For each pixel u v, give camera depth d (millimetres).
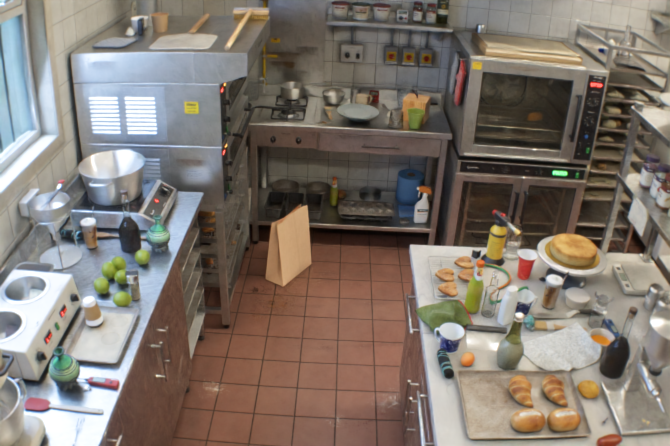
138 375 2142
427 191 4239
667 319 1695
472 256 2657
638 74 3923
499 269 2582
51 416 1752
